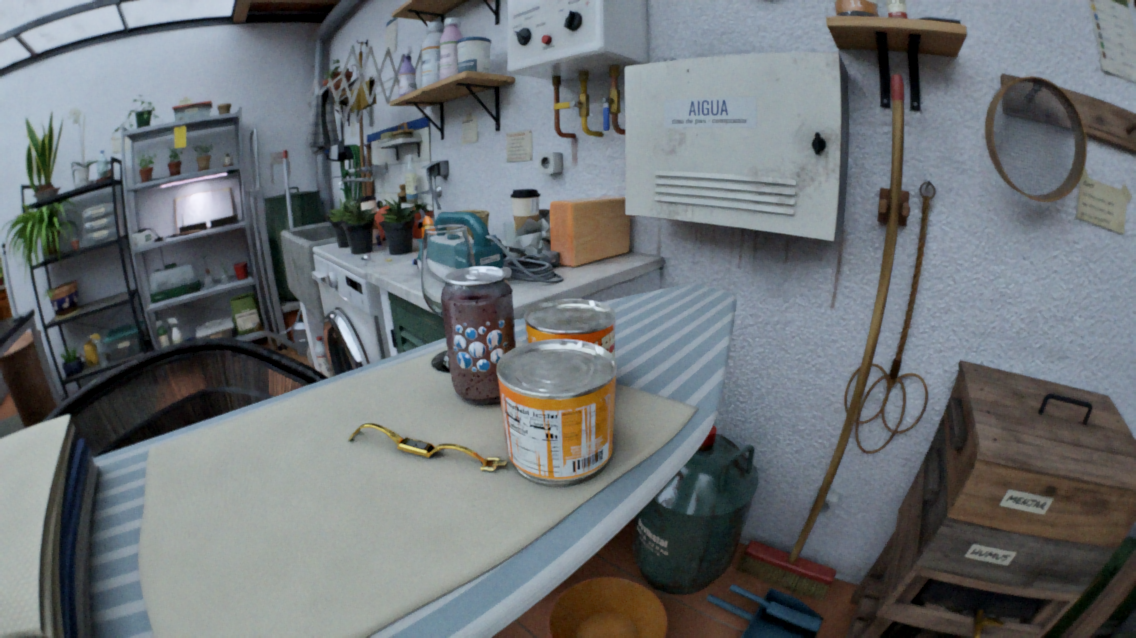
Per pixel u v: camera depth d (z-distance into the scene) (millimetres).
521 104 1291
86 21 826
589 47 836
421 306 791
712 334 536
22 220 770
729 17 793
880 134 656
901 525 629
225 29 1872
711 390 401
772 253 880
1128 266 283
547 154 1210
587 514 252
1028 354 498
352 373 431
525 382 273
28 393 751
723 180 765
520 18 945
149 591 109
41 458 98
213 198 2151
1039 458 294
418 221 1313
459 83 1221
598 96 1091
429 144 1703
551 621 787
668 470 294
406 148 1847
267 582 160
